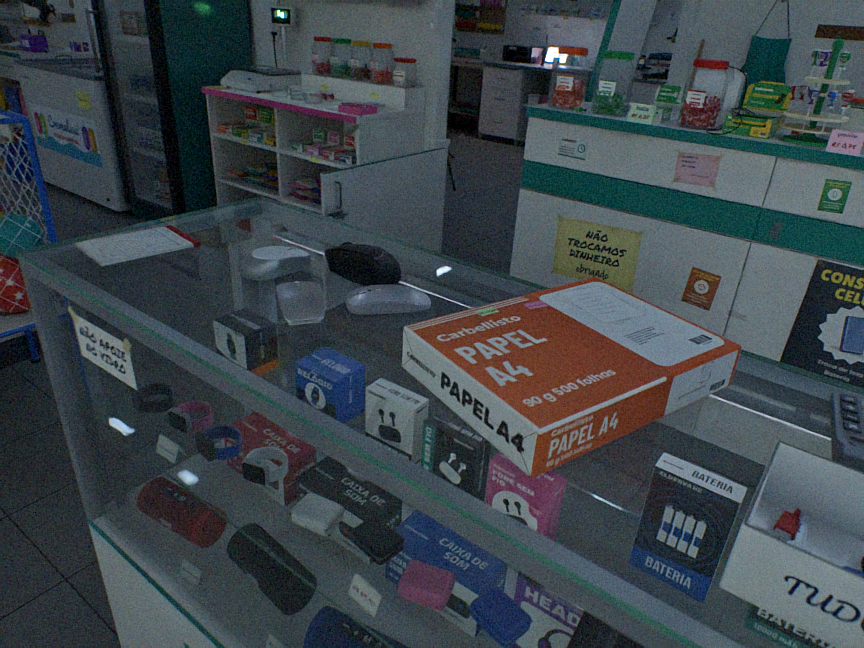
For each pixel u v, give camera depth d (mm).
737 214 1792
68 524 1739
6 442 2034
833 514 487
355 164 2988
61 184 4460
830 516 489
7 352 2419
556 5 6921
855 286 1671
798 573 397
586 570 453
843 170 1603
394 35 3126
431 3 2939
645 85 5953
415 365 650
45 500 1815
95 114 3833
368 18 3188
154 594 1055
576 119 1968
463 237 4128
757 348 1883
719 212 1820
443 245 3966
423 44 3041
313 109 2919
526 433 517
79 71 3860
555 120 2012
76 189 4339
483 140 7281
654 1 2421
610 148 1953
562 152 2055
